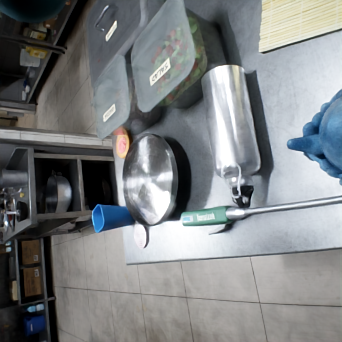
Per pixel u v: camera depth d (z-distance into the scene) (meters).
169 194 0.601
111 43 0.761
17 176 1.974
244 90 0.455
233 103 0.443
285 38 0.426
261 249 0.465
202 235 0.573
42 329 4.131
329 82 0.385
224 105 0.445
